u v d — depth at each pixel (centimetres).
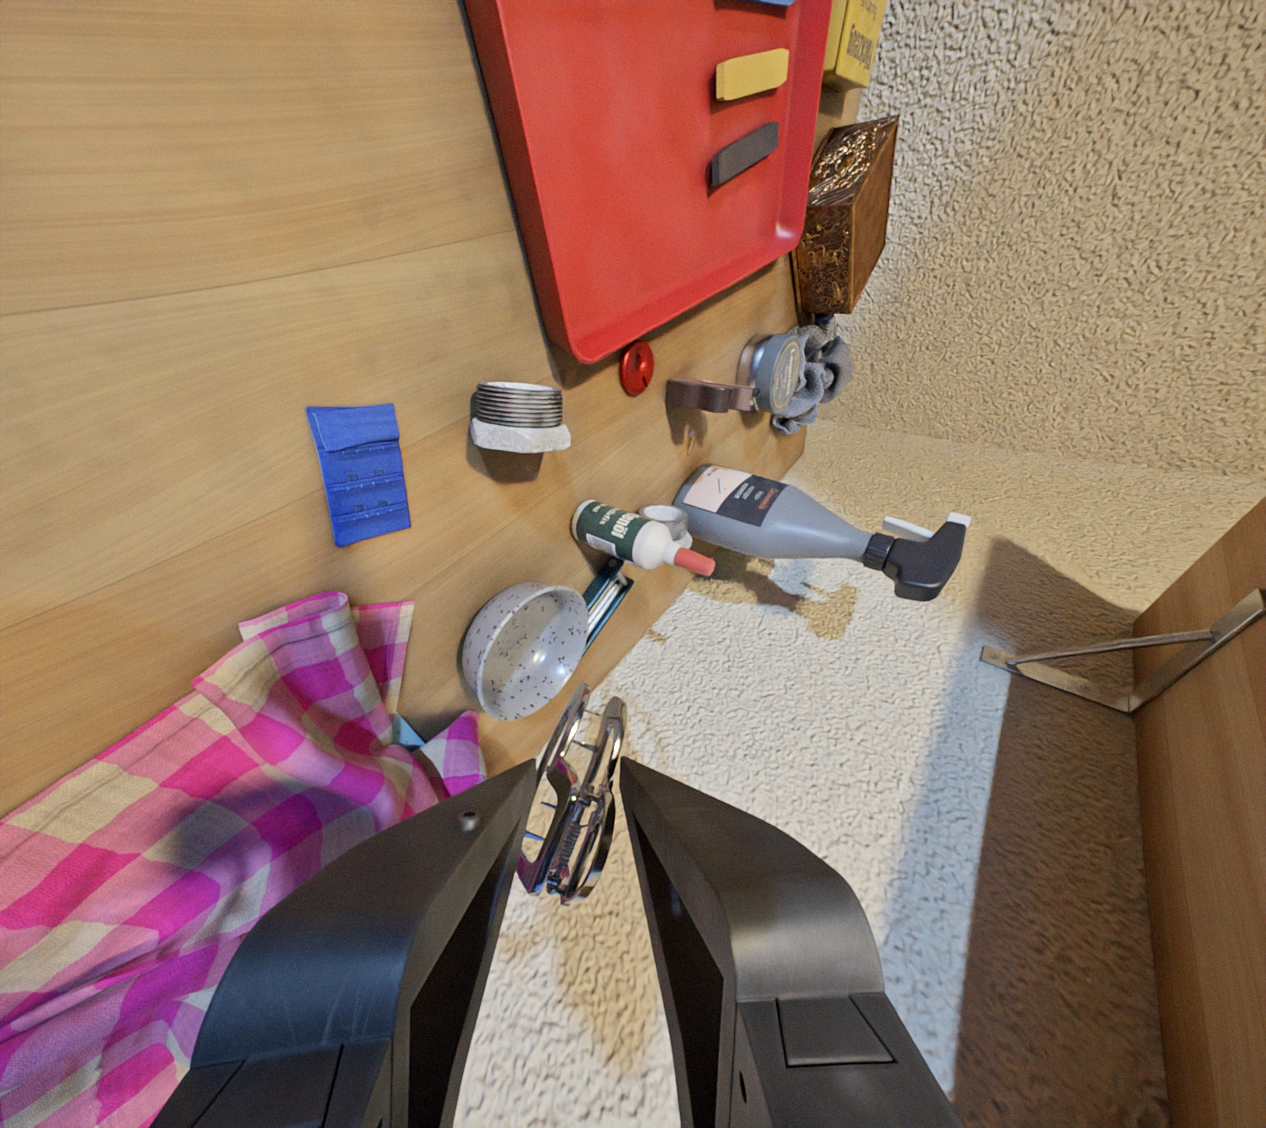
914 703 45.5
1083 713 43.1
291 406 19.1
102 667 17.5
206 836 21.6
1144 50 52.8
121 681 18.0
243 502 18.9
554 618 35.2
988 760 40.8
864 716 45.1
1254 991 24.8
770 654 51.9
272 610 21.1
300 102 16.8
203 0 14.8
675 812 8.9
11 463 14.6
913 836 37.0
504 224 23.8
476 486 27.8
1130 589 53.2
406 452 23.6
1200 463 66.9
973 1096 27.8
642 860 10.4
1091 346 66.0
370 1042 5.1
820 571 61.1
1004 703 44.5
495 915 9.2
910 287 73.6
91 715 17.7
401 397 22.5
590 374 32.4
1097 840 36.0
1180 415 65.3
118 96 14.1
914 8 59.6
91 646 17.1
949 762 41.0
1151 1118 27.0
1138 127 55.3
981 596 54.7
